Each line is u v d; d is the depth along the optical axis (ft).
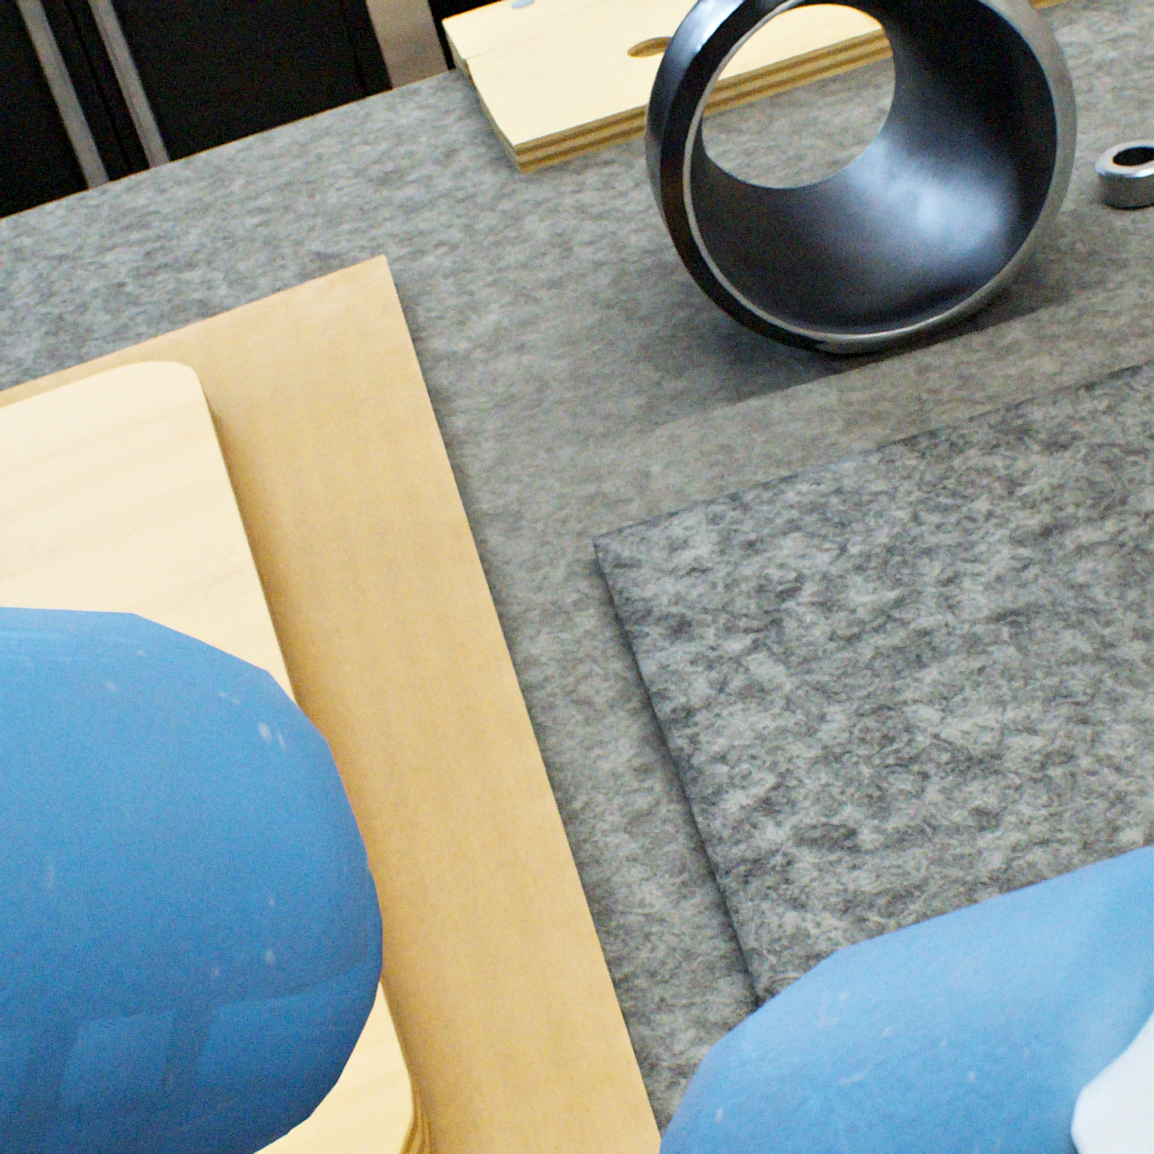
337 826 0.265
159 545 1.652
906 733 1.334
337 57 8.385
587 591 1.569
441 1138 1.170
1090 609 1.385
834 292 1.776
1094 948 0.207
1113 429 1.538
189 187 2.358
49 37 8.039
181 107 8.353
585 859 1.342
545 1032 1.213
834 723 1.358
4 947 0.225
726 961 1.244
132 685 0.254
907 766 1.310
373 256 2.103
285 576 1.653
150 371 1.891
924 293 1.743
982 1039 0.208
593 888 1.319
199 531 1.654
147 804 0.243
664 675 1.439
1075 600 1.396
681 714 1.402
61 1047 0.231
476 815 1.378
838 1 1.770
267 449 1.813
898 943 0.239
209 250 2.211
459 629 1.543
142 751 0.246
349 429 1.803
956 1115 0.206
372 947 0.270
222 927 0.247
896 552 1.485
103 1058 0.236
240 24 8.257
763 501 1.573
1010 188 1.735
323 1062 0.264
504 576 1.610
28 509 1.748
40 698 0.242
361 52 8.389
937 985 0.220
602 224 2.037
